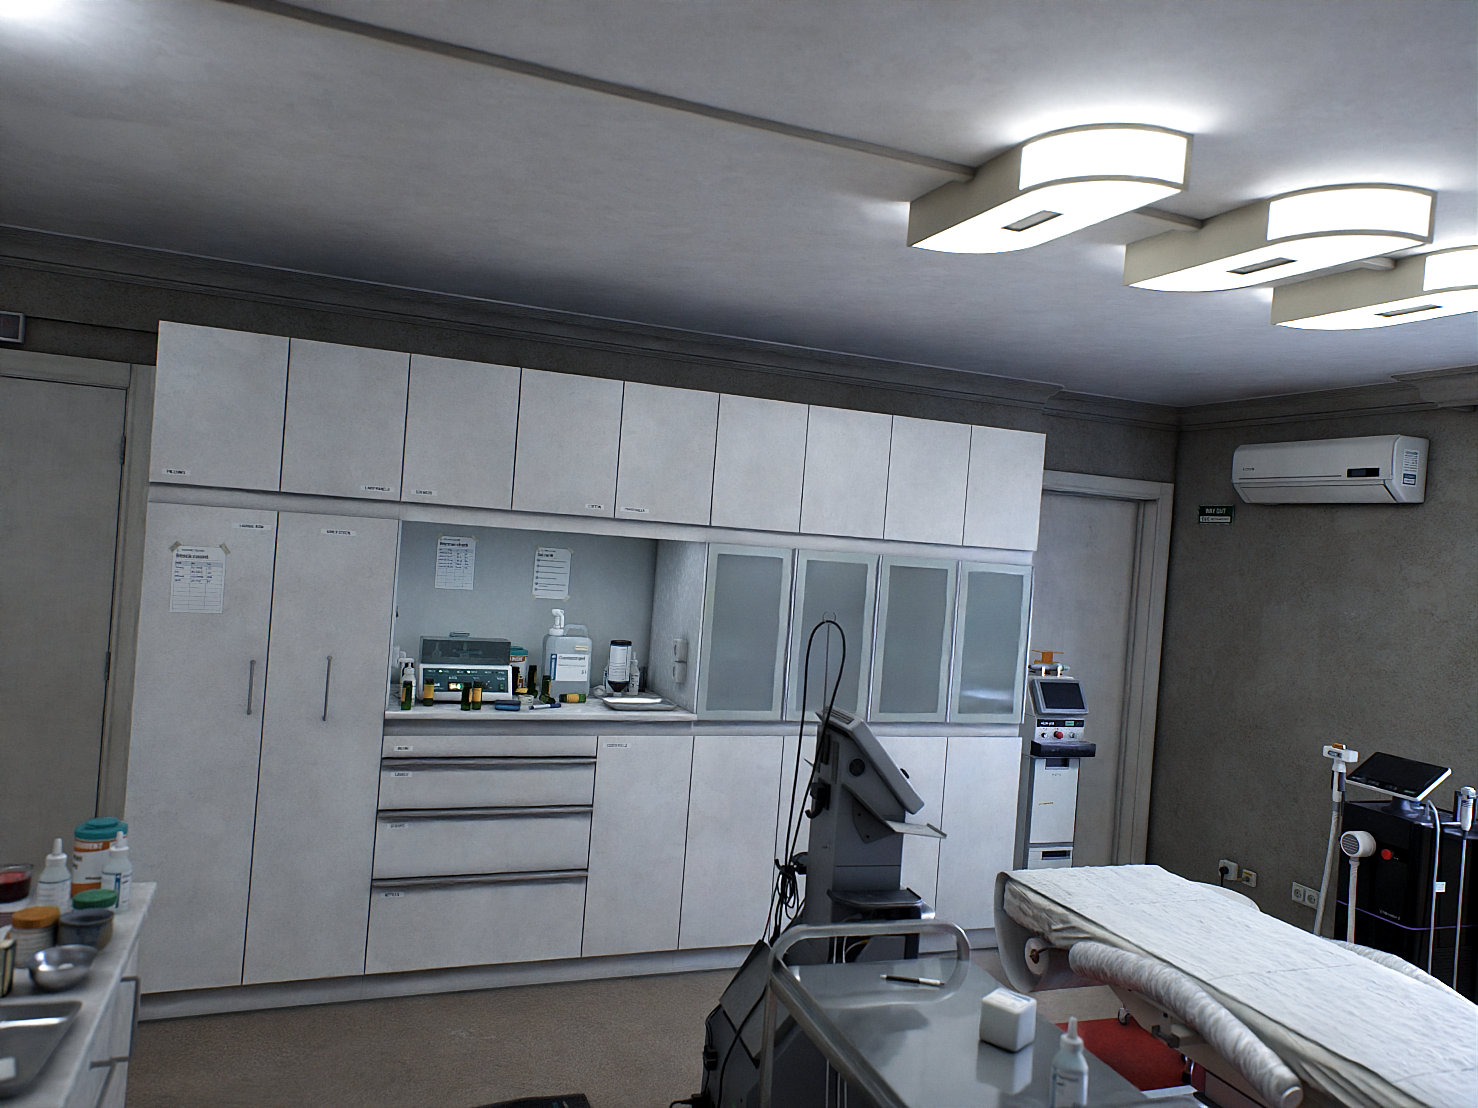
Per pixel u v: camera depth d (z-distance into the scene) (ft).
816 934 7.971
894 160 7.678
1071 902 10.336
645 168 8.478
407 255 11.967
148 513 11.213
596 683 15.088
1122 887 10.905
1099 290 11.216
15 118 8.581
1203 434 18.584
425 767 12.306
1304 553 16.567
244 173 9.471
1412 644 14.901
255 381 11.524
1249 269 8.905
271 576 11.651
